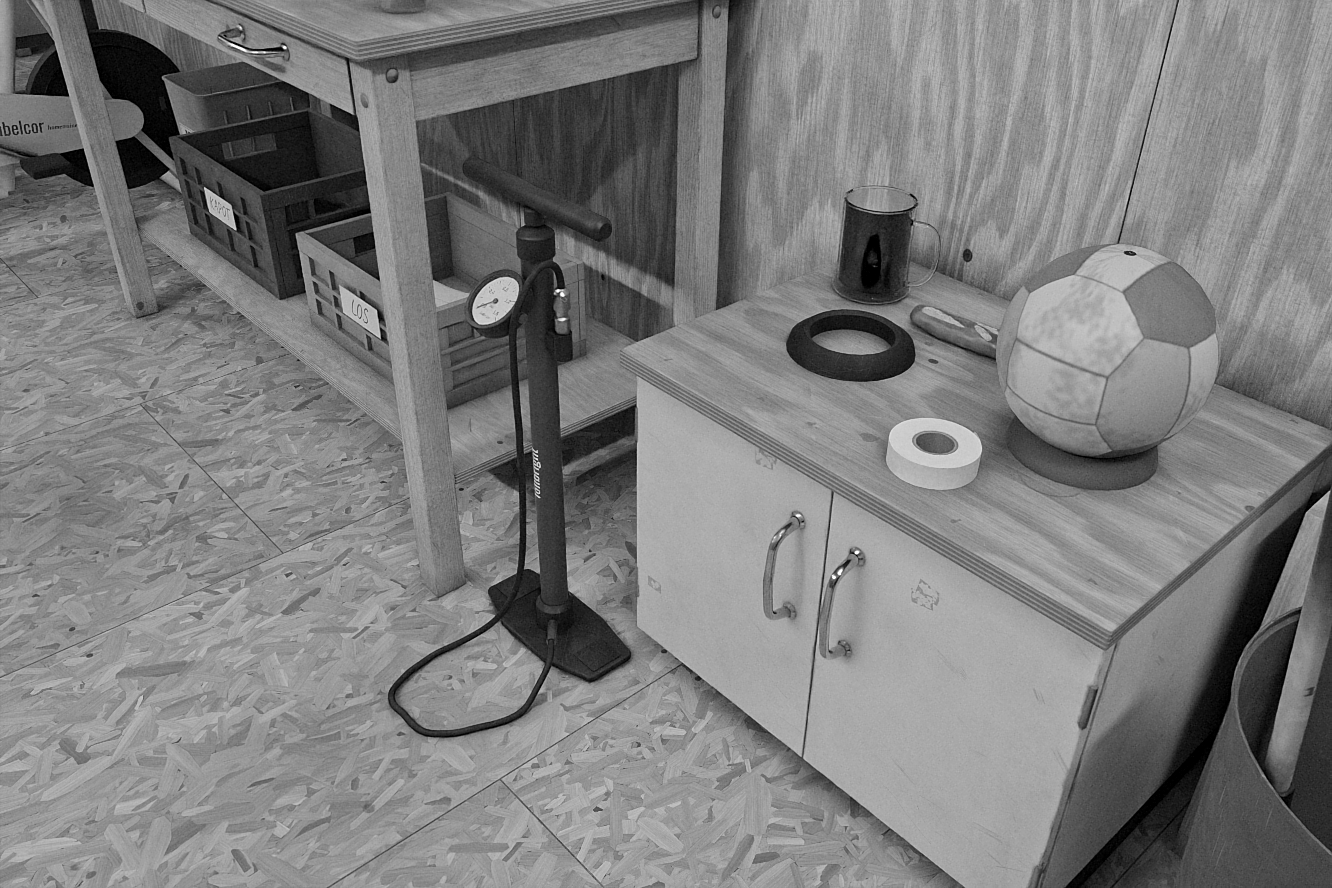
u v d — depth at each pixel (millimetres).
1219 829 818
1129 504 1080
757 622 1344
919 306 1368
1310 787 997
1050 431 1073
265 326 1991
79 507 1872
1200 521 1059
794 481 1198
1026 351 1052
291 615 1663
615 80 1892
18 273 2608
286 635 1628
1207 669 1257
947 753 1171
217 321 2428
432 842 1340
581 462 2008
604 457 2022
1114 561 1008
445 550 1667
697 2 1563
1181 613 1080
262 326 2003
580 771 1432
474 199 2369
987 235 1452
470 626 1651
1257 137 1164
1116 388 1009
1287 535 1246
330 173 2391
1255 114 1158
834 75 1544
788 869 1318
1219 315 1262
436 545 1651
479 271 2069
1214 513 1070
